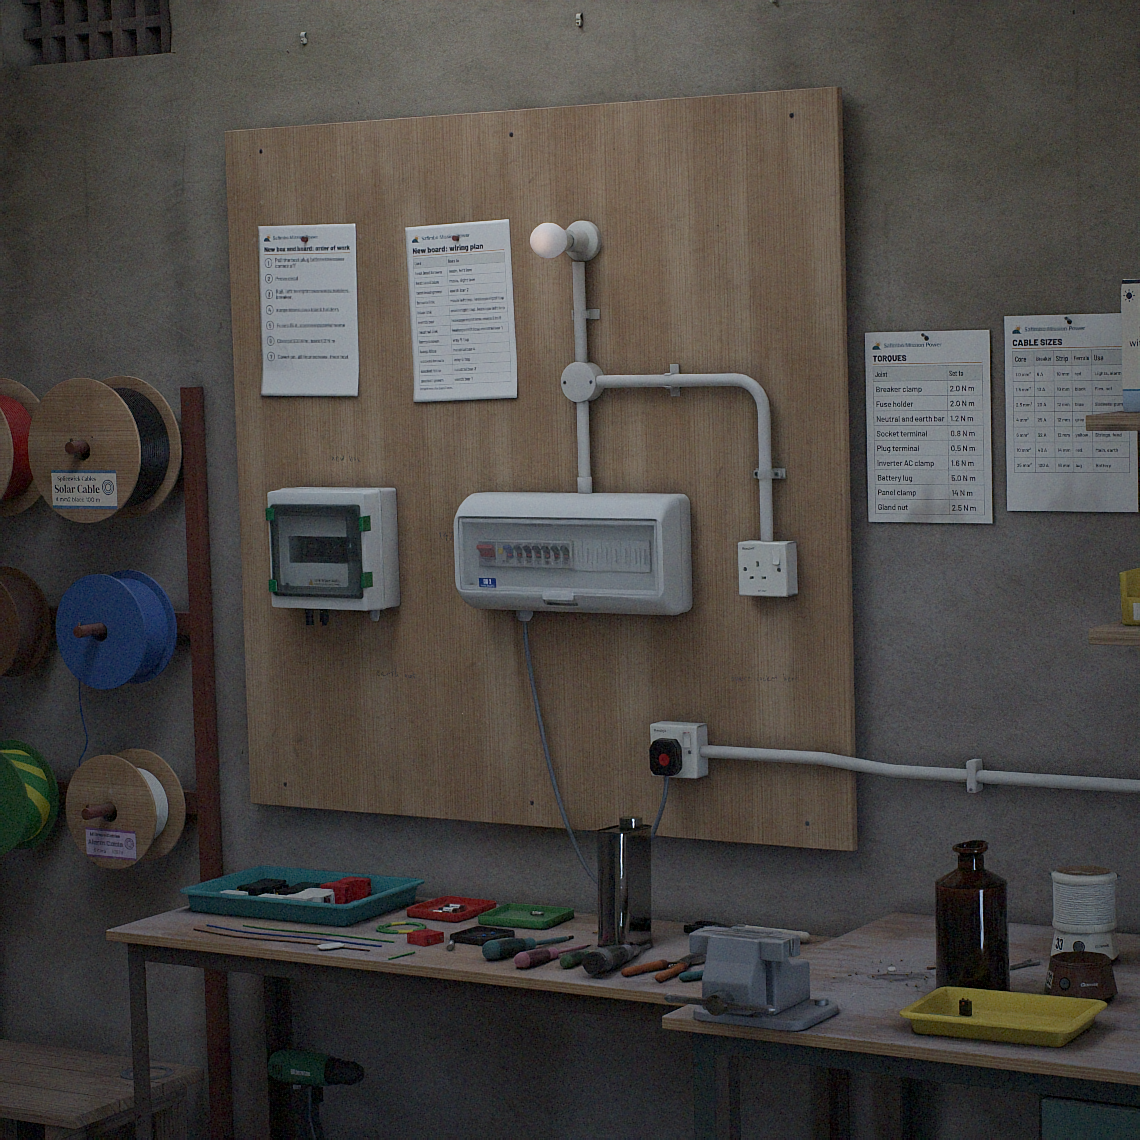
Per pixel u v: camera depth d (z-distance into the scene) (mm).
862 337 4542
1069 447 4374
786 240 4547
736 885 4752
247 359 5123
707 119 4600
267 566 5142
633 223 4688
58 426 5203
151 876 5407
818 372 4539
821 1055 3877
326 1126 5246
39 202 5397
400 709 5019
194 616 5250
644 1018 4365
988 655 4480
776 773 4644
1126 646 4362
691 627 4701
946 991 3948
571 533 4727
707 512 4666
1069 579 4400
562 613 4828
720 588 4666
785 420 4577
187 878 5362
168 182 5234
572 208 4745
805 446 4563
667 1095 4859
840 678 4568
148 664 5250
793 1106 4734
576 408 4777
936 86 4437
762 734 4651
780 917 4714
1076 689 4410
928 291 4476
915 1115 4588
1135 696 4362
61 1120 5040
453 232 4870
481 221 4839
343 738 5089
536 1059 4990
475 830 5014
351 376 5006
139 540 5346
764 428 4566
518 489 4851
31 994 5592
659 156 4652
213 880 5076
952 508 4483
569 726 4841
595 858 4891
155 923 4920
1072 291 4353
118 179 5293
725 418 4633
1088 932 4173
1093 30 4298
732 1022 3904
